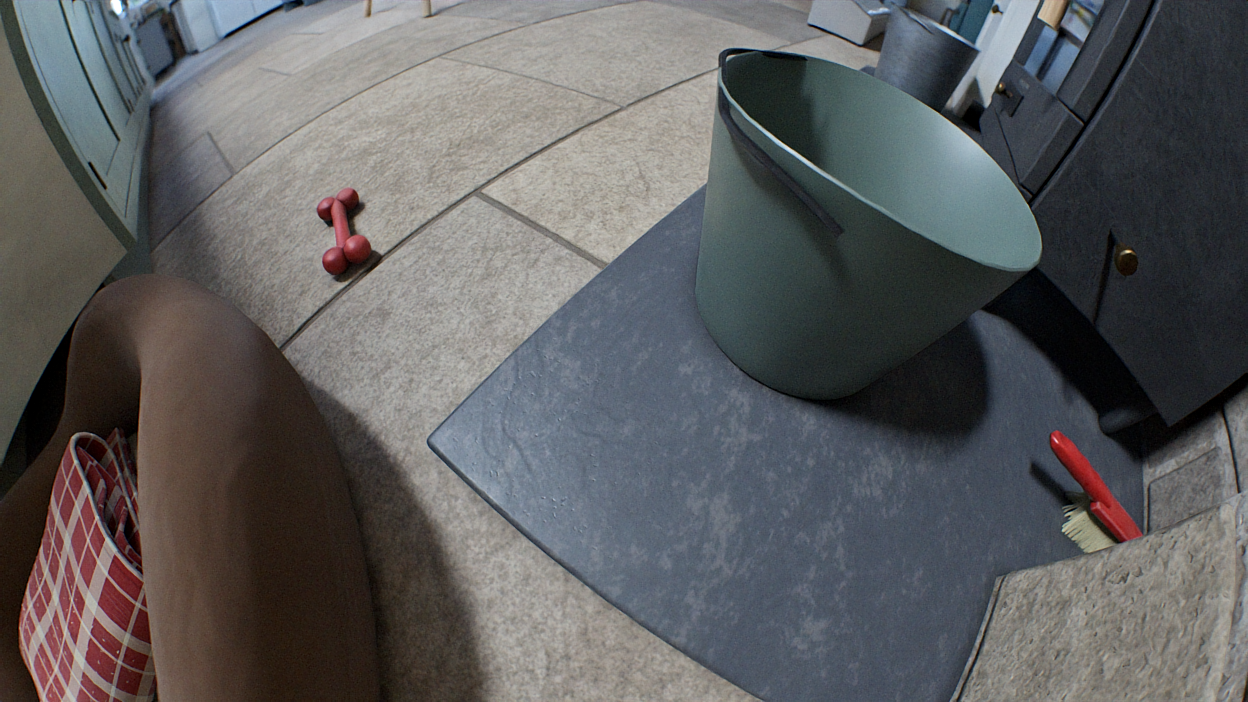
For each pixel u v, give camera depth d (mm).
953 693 210
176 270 385
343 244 377
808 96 296
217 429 133
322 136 547
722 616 249
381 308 372
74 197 139
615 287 376
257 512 136
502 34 805
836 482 301
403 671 224
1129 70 102
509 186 471
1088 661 108
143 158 553
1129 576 113
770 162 176
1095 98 153
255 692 92
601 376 331
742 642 240
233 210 449
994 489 302
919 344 236
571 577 274
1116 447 336
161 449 105
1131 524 219
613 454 301
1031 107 277
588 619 260
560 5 988
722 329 327
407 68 695
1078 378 389
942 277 166
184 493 105
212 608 94
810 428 322
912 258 164
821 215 172
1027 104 292
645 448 305
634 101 611
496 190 466
